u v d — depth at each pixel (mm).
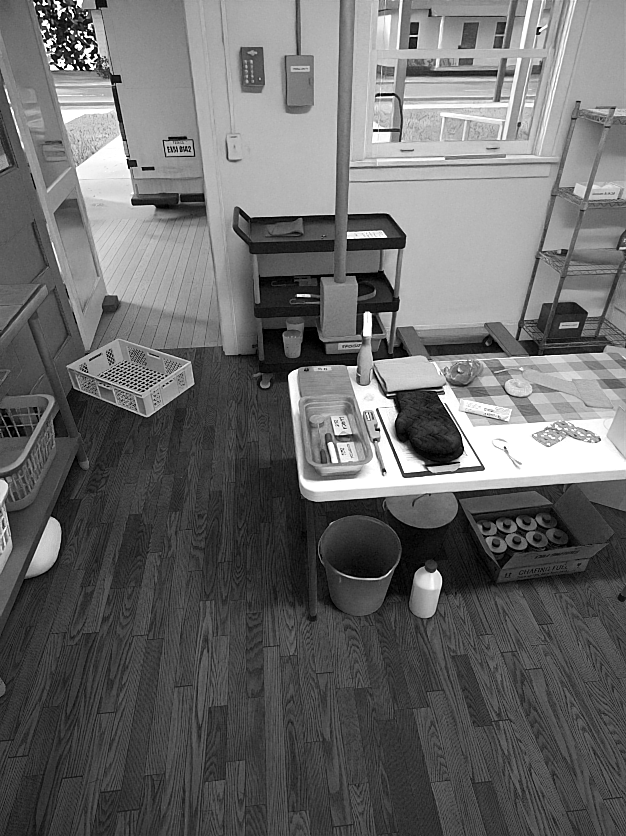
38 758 1488
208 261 4797
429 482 1340
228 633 1798
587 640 1772
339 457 1416
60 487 2140
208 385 3083
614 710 1588
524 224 3064
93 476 2446
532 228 3083
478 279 3244
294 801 1402
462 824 1359
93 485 2397
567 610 1865
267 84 2525
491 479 1353
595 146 2844
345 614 1856
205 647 1757
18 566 1787
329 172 2790
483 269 3208
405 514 1911
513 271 3235
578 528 2030
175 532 2167
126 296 4153
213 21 2362
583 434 1487
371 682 1660
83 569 2017
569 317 3121
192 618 1845
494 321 3434
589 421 1546
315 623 1828
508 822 1363
